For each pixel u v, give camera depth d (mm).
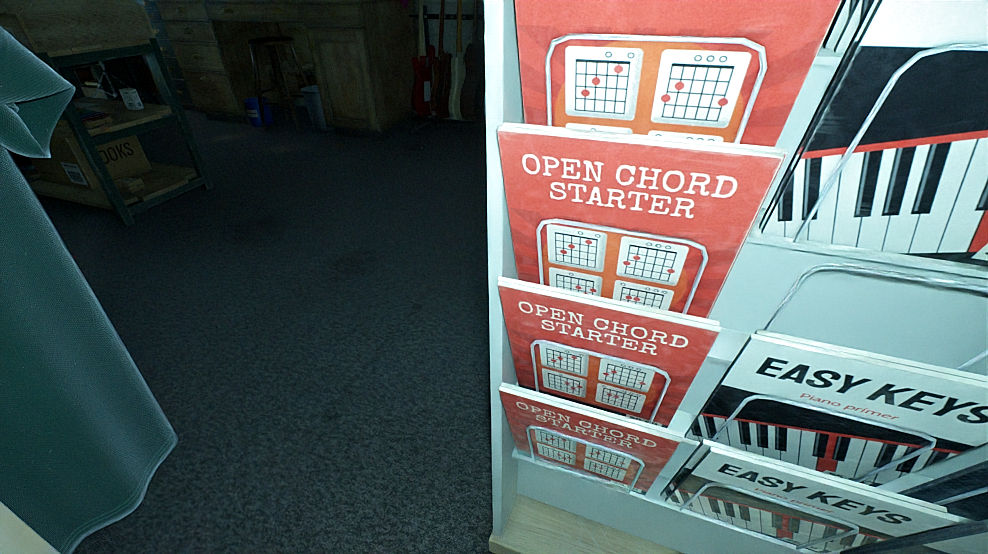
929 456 478
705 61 355
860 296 502
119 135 2058
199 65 3376
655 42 356
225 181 2614
